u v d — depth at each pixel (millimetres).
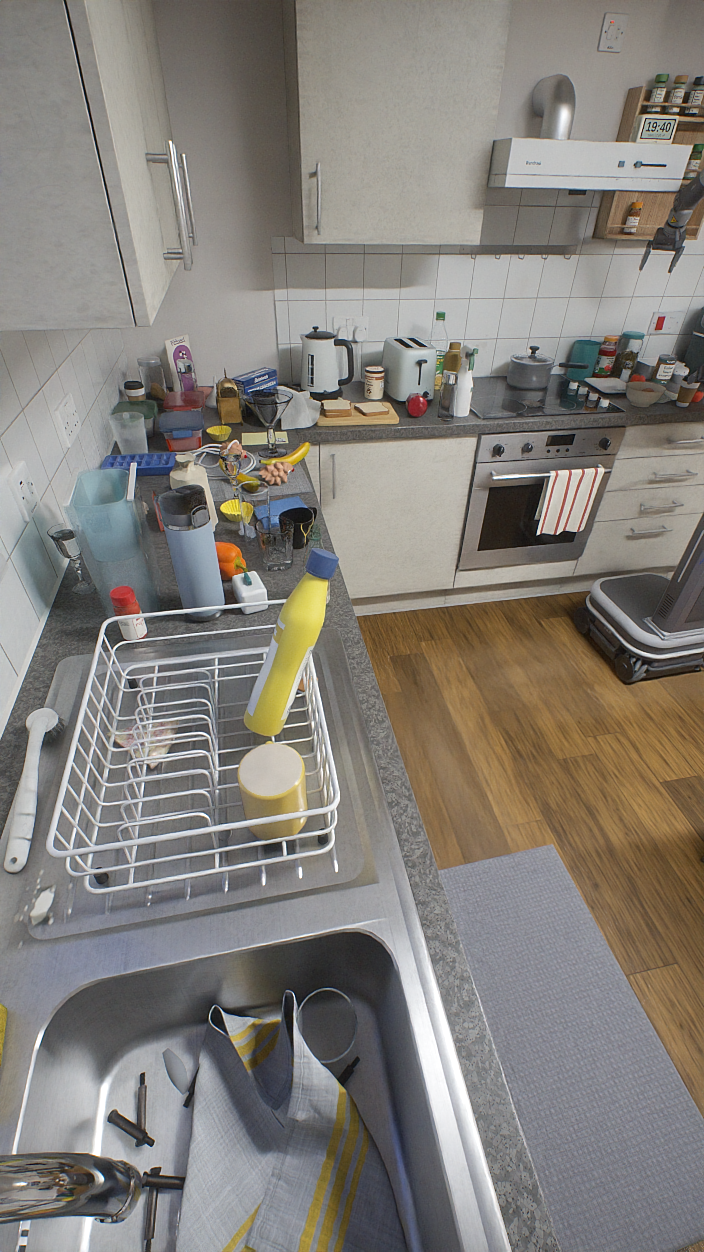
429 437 1941
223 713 848
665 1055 1242
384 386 2142
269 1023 665
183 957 577
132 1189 306
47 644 964
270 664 717
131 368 2114
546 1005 1316
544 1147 1121
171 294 1986
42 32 518
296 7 1379
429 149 1612
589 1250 1011
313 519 1192
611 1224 1037
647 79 1861
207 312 2044
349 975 669
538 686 2167
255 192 1848
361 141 1570
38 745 744
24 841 659
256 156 1789
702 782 1828
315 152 1565
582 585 2664
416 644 2352
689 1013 1312
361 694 884
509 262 2131
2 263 620
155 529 1289
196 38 1596
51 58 529
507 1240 426
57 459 1193
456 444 1979
